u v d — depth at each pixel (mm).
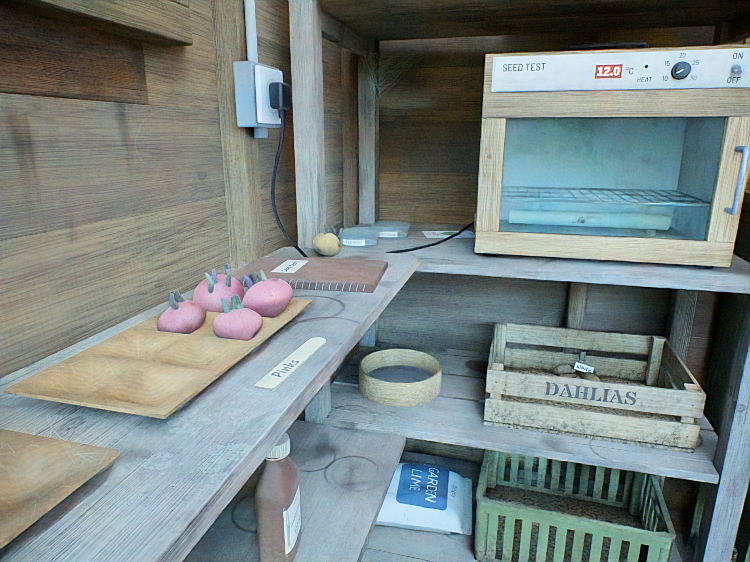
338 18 1071
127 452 355
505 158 1234
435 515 1276
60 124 558
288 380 460
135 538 279
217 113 842
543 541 1136
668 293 1362
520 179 1238
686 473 951
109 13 554
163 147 721
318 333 570
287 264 825
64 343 583
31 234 534
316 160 977
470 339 1538
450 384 1280
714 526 962
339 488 901
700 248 900
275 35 1014
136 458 348
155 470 336
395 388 1162
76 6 513
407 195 1474
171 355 470
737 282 848
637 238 922
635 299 1387
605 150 1174
